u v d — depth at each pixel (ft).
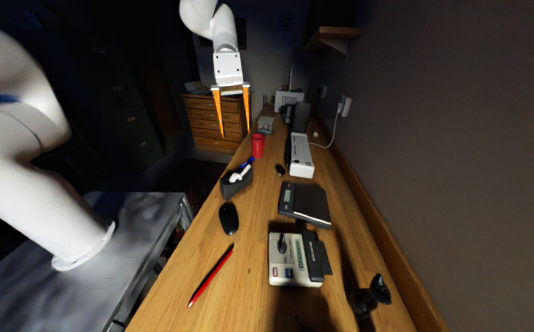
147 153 6.004
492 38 0.676
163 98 8.014
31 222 0.813
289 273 0.991
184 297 0.951
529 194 0.531
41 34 3.424
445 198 0.831
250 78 7.316
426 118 0.993
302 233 1.208
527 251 0.523
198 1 0.922
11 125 0.718
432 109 0.955
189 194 4.999
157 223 1.338
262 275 1.077
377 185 1.444
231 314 0.898
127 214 1.396
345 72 2.541
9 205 0.733
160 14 7.699
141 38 6.478
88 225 1.061
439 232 0.845
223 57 1.013
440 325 0.750
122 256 1.097
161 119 7.998
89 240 1.072
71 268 1.005
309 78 6.783
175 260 1.126
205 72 7.611
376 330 0.865
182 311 0.896
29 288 0.901
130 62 6.099
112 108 4.601
